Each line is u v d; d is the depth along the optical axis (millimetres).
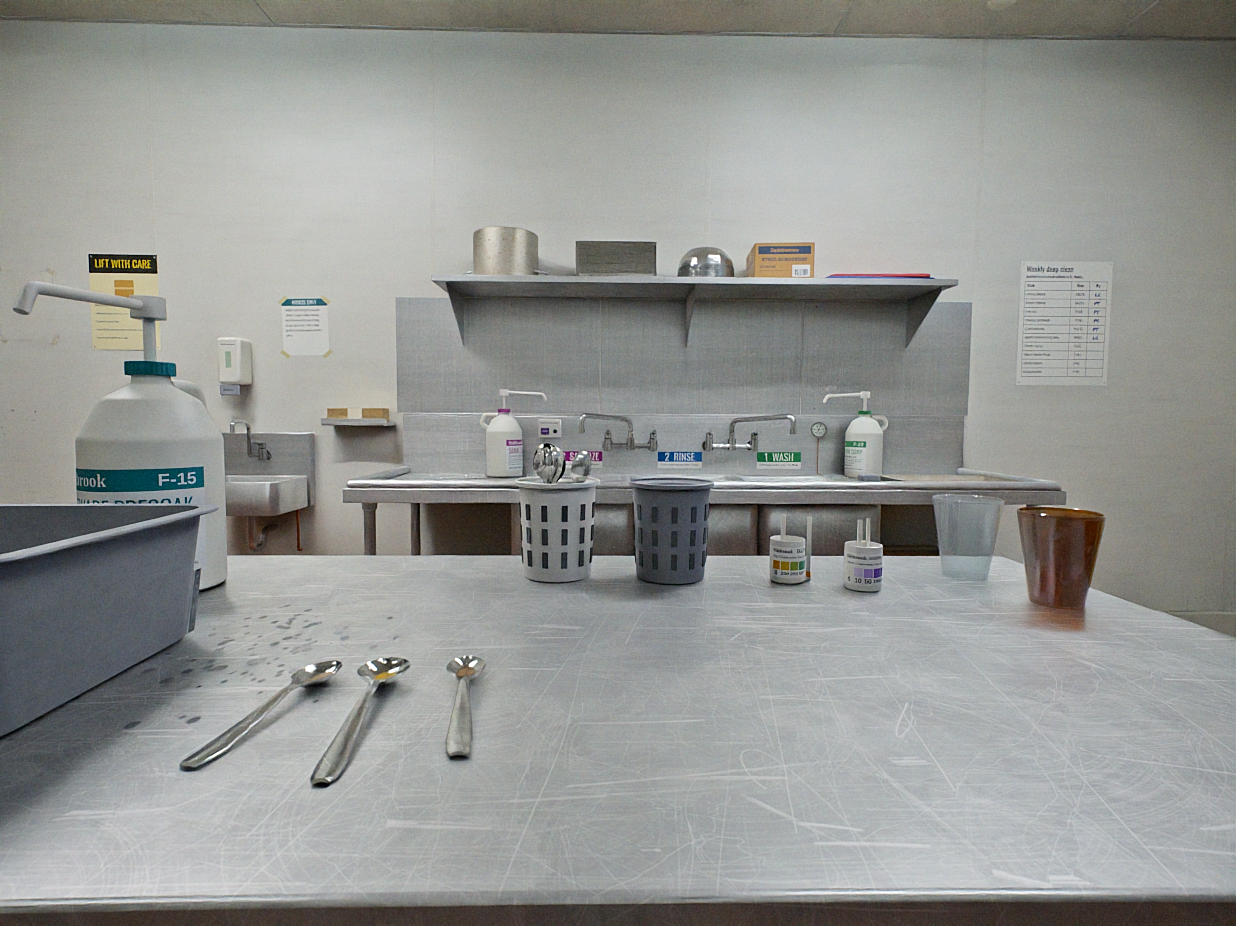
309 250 2866
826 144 2882
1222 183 2926
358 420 2796
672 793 386
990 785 397
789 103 2869
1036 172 2908
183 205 2845
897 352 2940
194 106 2821
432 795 383
